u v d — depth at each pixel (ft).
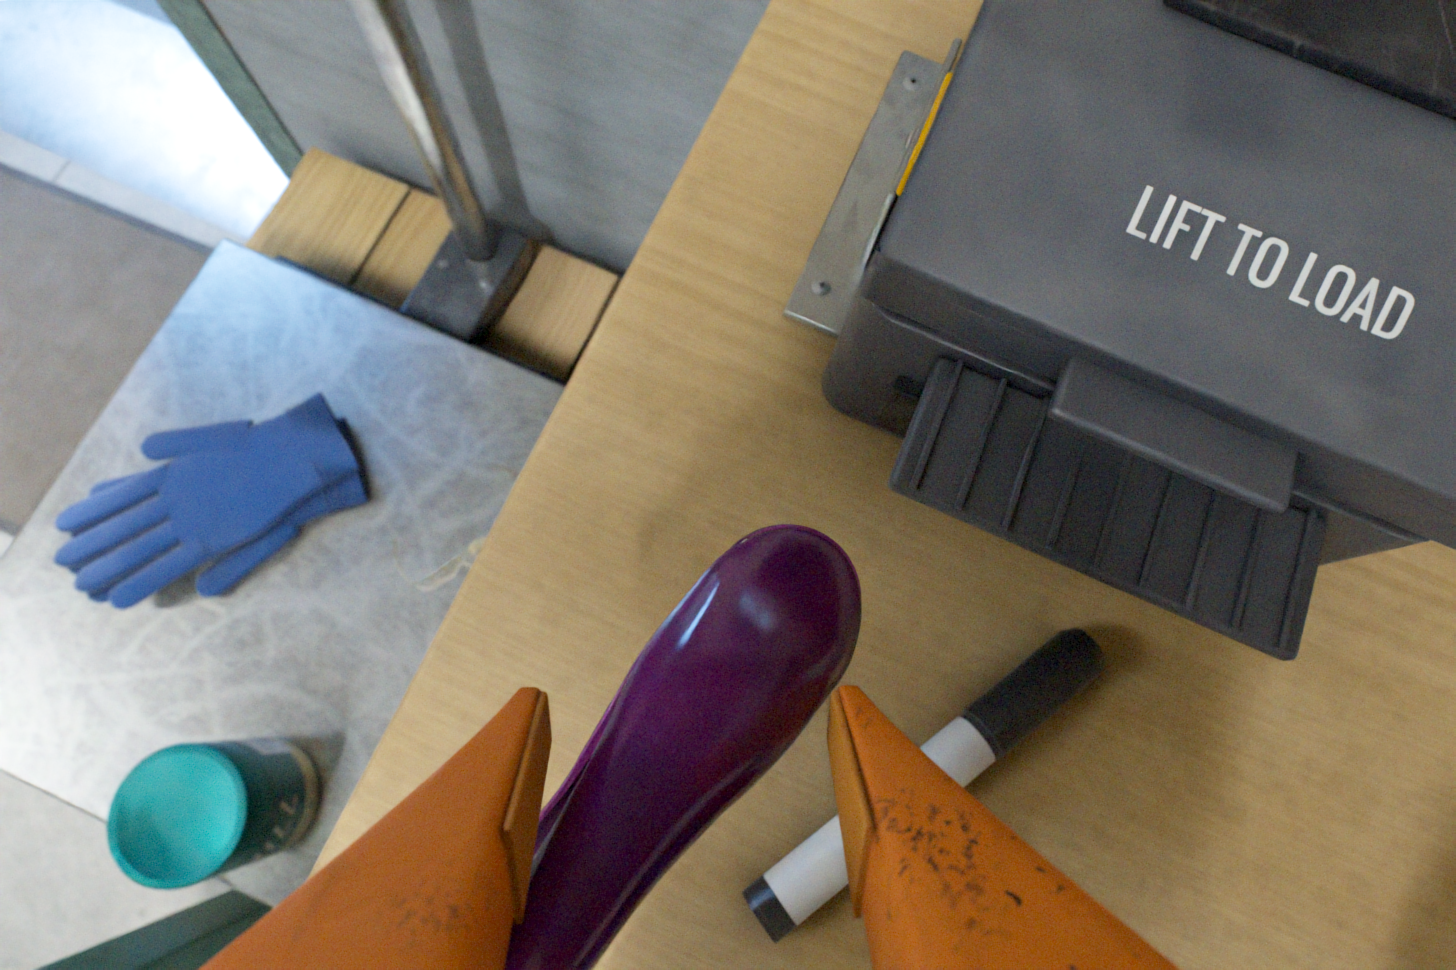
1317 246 0.638
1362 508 0.706
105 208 4.185
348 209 2.811
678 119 2.045
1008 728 0.874
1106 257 0.655
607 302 2.795
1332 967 0.880
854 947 0.863
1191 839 0.909
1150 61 0.651
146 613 2.197
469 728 0.903
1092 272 0.657
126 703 2.134
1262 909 0.893
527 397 2.414
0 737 2.097
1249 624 0.713
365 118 2.699
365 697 2.169
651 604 0.949
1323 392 0.646
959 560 0.981
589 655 0.930
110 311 4.034
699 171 1.105
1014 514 0.729
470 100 2.350
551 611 0.941
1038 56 0.651
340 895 0.344
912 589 0.969
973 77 0.655
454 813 0.389
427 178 2.904
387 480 2.327
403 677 2.187
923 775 0.418
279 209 2.798
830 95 1.149
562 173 2.501
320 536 2.276
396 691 2.177
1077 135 0.651
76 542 2.148
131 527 2.165
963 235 0.665
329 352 2.421
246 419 2.354
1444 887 0.908
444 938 0.328
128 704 2.134
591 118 2.190
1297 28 0.641
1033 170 0.656
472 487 2.334
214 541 2.173
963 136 0.660
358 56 2.384
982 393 0.759
